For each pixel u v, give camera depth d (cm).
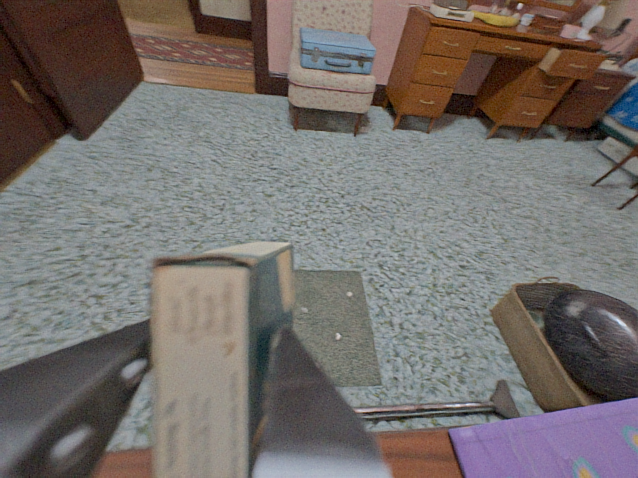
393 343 100.7
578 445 20.6
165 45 277.6
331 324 101.8
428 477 18.6
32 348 84.3
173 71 237.8
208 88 223.5
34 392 5.6
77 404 5.7
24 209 119.0
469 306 115.7
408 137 213.2
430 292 117.8
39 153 143.6
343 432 5.9
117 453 17.4
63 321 91.0
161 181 142.8
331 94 170.5
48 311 92.6
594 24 172.3
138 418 76.7
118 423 7.4
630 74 200.3
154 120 182.8
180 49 275.5
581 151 238.6
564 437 20.8
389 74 224.6
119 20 183.6
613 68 198.6
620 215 179.3
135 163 149.4
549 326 103.9
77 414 5.8
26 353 83.3
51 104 147.0
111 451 17.4
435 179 177.9
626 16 201.8
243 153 169.5
